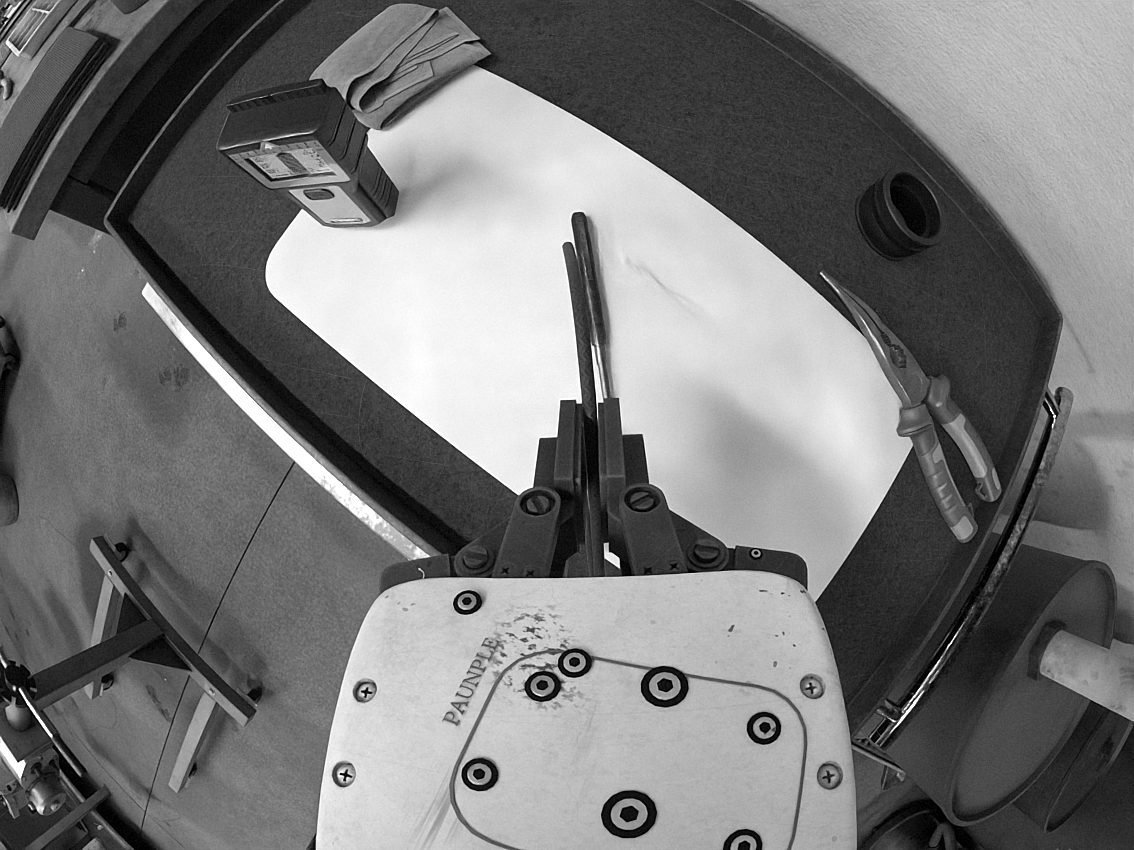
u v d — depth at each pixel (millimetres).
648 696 72
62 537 1091
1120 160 127
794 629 81
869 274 297
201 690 1090
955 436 278
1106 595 298
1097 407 314
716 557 112
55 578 1089
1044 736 297
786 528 291
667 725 67
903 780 1051
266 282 296
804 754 59
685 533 120
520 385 291
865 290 297
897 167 253
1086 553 488
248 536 1093
